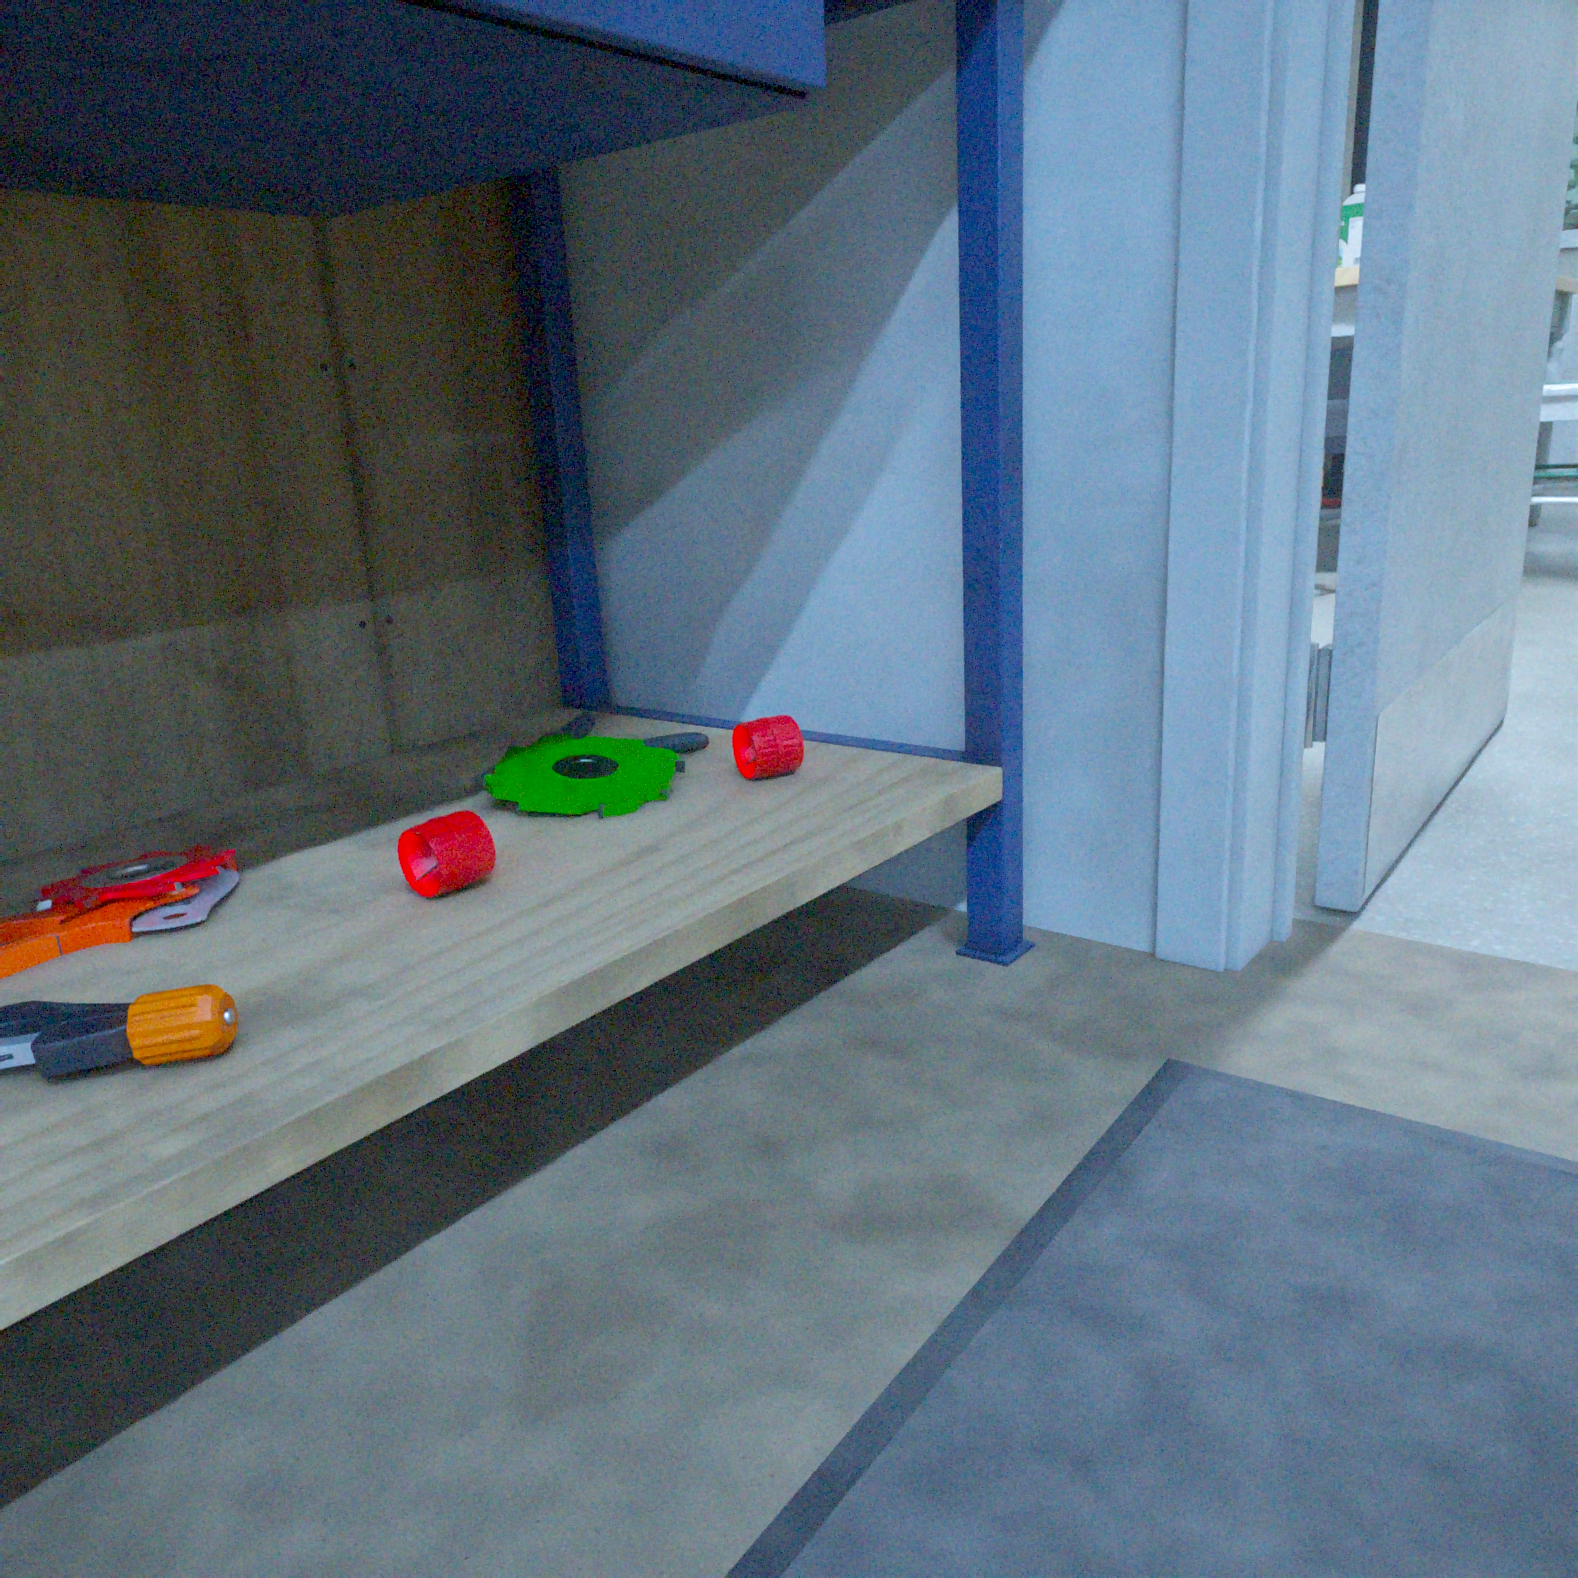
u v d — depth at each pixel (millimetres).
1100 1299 741
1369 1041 1023
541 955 799
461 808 1118
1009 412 1072
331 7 590
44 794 1097
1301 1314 720
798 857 947
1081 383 1106
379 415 1298
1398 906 1279
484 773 1115
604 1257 812
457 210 1337
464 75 714
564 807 1069
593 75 728
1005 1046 1047
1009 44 995
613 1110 984
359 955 815
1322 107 1016
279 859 1011
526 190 1326
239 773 1232
